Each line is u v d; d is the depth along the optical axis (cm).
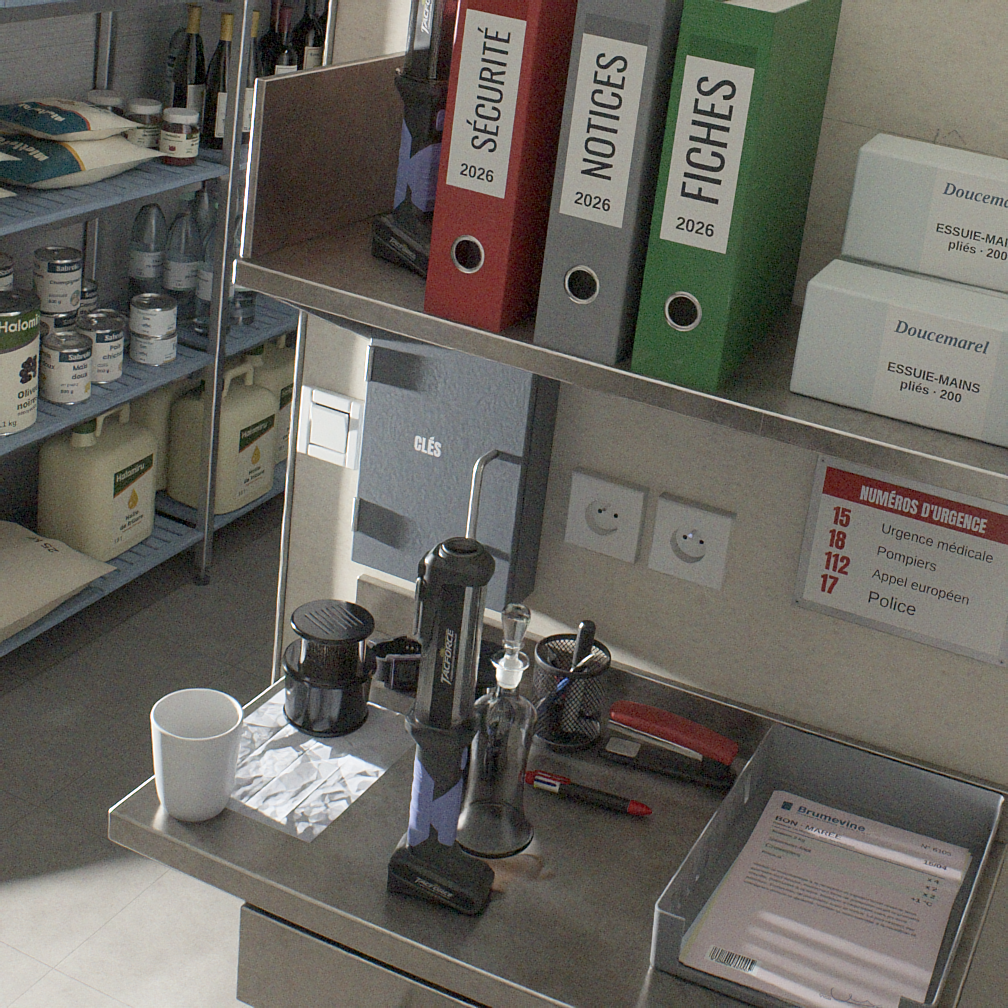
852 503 161.0
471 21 134.5
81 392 309.2
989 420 130.5
